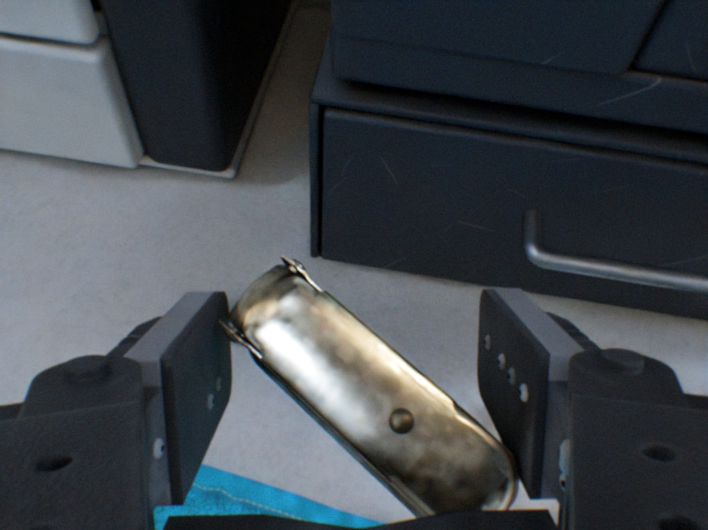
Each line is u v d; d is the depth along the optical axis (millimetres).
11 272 309
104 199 340
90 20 260
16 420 51
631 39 188
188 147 318
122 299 305
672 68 197
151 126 309
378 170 253
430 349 300
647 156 231
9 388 275
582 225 262
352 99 229
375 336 99
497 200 257
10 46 274
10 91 295
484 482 91
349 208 276
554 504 262
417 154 242
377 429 94
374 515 255
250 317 103
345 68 216
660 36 189
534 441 84
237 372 287
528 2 183
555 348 83
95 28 265
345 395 96
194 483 253
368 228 286
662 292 293
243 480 255
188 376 89
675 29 186
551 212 259
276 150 369
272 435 271
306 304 102
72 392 68
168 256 321
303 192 352
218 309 109
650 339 312
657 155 228
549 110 233
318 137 247
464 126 234
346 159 251
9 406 76
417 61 209
